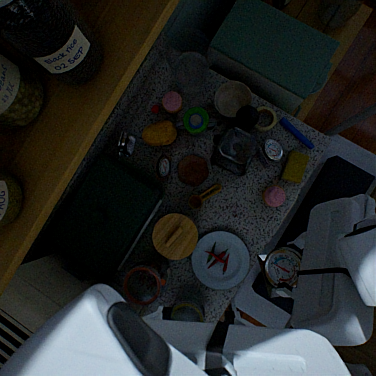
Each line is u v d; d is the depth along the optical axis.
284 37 0.713
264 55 0.717
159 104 0.773
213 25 1.076
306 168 0.726
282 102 0.793
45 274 0.599
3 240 0.339
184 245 0.650
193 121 0.650
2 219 0.313
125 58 0.329
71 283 0.627
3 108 0.283
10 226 0.338
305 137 0.714
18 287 0.511
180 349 0.143
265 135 0.740
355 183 1.287
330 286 0.292
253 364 0.155
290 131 0.725
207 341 0.175
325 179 1.302
